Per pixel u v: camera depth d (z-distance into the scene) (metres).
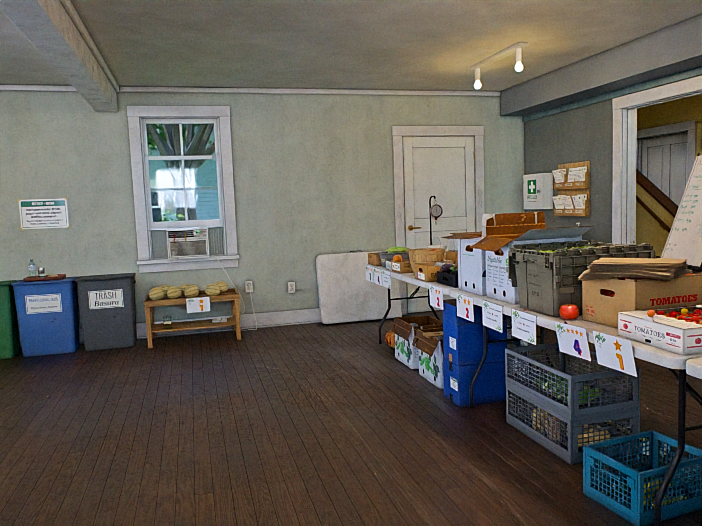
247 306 6.355
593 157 5.874
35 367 5.081
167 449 3.222
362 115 6.508
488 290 3.356
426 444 3.156
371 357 4.983
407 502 2.555
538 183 6.578
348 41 4.547
